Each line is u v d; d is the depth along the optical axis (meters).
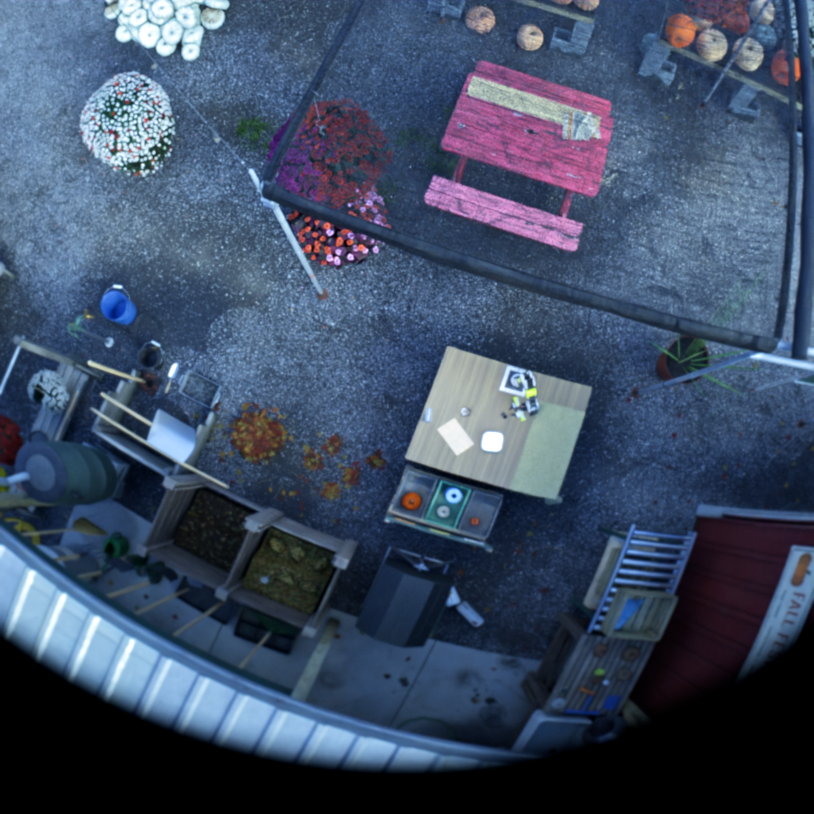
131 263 5.414
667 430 4.497
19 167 5.958
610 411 4.646
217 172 5.957
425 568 3.421
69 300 5.168
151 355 4.922
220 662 2.236
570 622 3.248
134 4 6.831
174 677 1.735
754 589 2.495
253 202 5.785
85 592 2.005
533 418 3.904
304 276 5.392
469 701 3.101
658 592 2.998
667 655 2.856
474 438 3.840
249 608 3.469
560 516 4.145
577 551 3.942
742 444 4.323
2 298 5.115
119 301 5.181
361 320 5.173
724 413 4.515
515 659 3.352
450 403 3.989
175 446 4.116
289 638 3.463
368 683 3.238
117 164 5.569
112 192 5.821
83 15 7.158
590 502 4.193
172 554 3.469
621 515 4.092
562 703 2.518
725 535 3.341
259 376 4.877
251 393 4.790
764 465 4.166
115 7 7.076
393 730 1.662
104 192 5.815
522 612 3.640
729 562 3.037
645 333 5.019
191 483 3.860
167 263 5.429
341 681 3.243
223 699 1.689
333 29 6.915
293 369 4.922
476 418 3.922
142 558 3.716
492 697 3.115
